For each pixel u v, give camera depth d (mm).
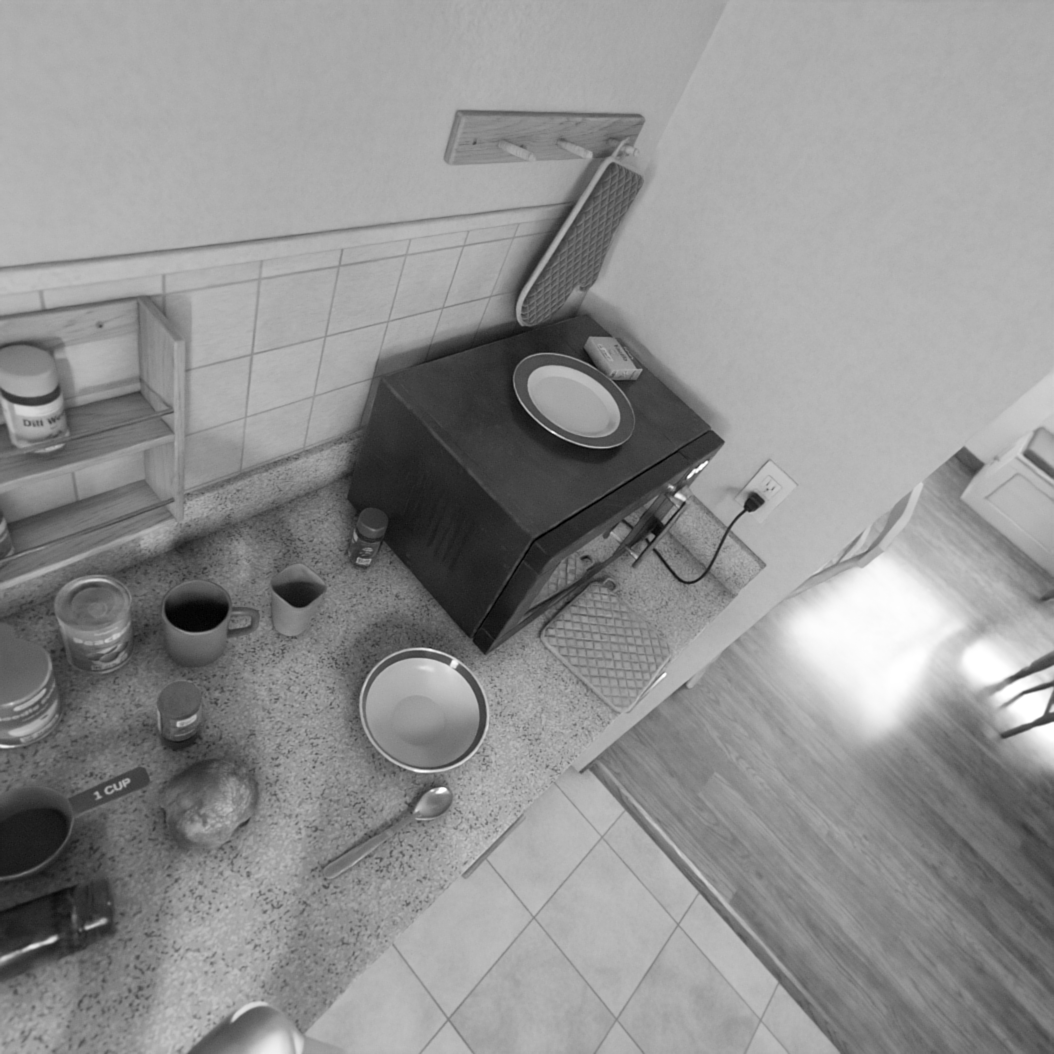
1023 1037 2103
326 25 628
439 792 936
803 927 2038
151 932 734
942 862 2388
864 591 3173
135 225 637
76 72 524
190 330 756
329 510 1156
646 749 2204
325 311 885
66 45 509
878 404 1108
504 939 1707
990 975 2188
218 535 1048
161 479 836
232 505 1029
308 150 707
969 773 2710
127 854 766
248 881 794
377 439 1038
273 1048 501
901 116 944
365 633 1044
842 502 1210
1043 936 2363
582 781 2051
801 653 2756
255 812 840
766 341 1184
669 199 1195
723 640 1506
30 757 787
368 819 885
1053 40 829
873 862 2276
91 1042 670
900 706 2792
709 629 1519
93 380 716
